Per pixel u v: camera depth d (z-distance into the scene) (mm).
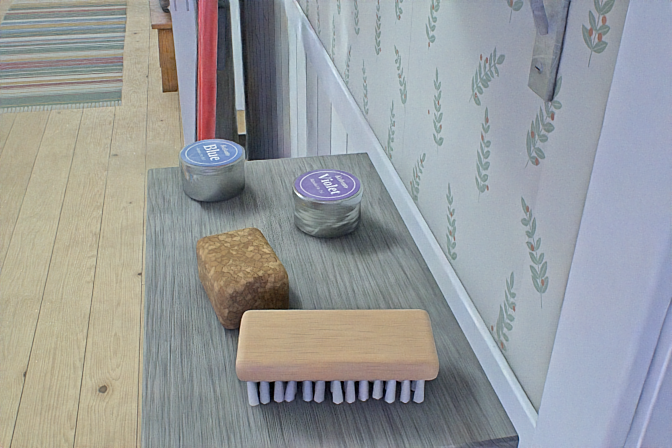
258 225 620
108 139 2955
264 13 1597
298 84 1201
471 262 497
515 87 404
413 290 547
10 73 3544
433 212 567
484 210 465
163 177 689
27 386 1782
